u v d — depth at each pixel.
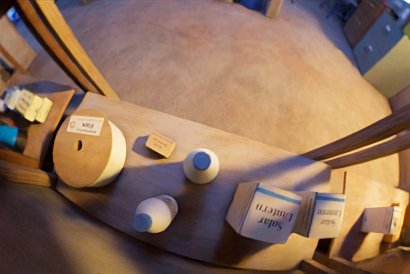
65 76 0.861
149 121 0.561
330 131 0.813
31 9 0.200
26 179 0.300
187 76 0.871
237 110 0.817
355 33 1.047
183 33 1.000
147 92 0.828
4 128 0.347
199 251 0.430
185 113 0.797
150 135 0.505
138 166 0.509
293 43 1.050
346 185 0.511
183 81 0.859
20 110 0.420
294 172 0.525
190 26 1.032
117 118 0.559
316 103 0.869
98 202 0.457
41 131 0.521
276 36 1.057
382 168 0.746
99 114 0.434
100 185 0.445
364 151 0.455
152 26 1.025
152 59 0.907
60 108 0.563
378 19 0.638
